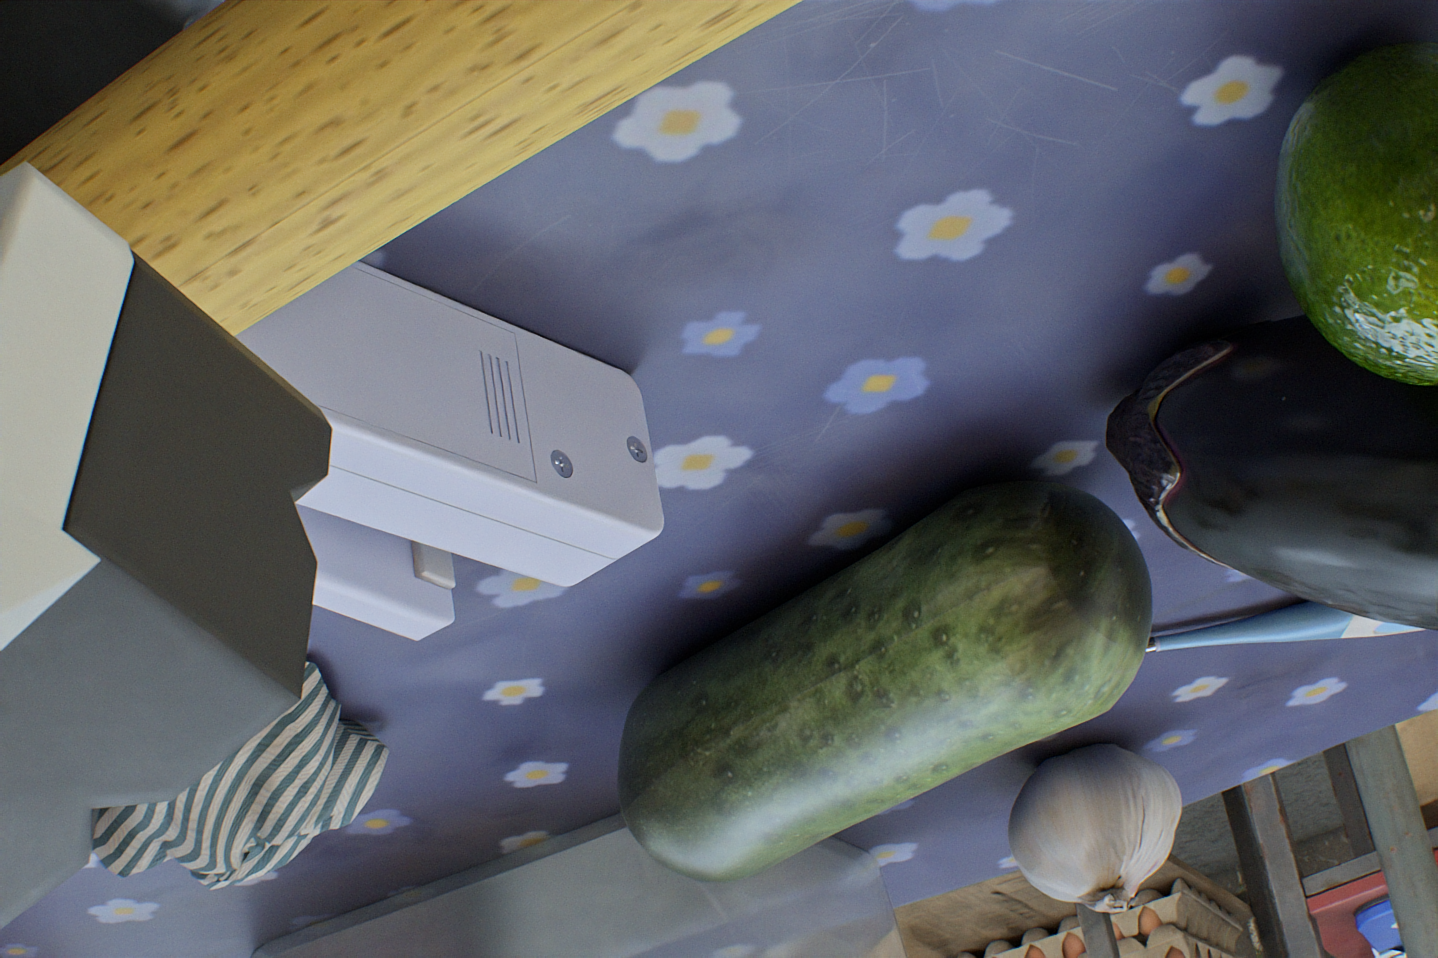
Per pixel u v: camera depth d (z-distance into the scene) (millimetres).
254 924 617
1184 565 508
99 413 63
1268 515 371
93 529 60
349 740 492
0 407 59
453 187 204
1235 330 410
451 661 480
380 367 335
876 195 354
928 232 366
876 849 652
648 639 489
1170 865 2401
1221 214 377
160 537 62
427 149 197
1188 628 544
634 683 509
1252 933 3514
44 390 61
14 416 60
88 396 63
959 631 423
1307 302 330
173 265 207
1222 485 379
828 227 360
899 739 442
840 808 461
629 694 514
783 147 338
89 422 63
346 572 372
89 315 66
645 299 369
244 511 67
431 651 474
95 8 253
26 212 66
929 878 690
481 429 347
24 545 56
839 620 446
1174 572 511
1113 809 582
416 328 346
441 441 338
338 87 194
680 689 477
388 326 341
